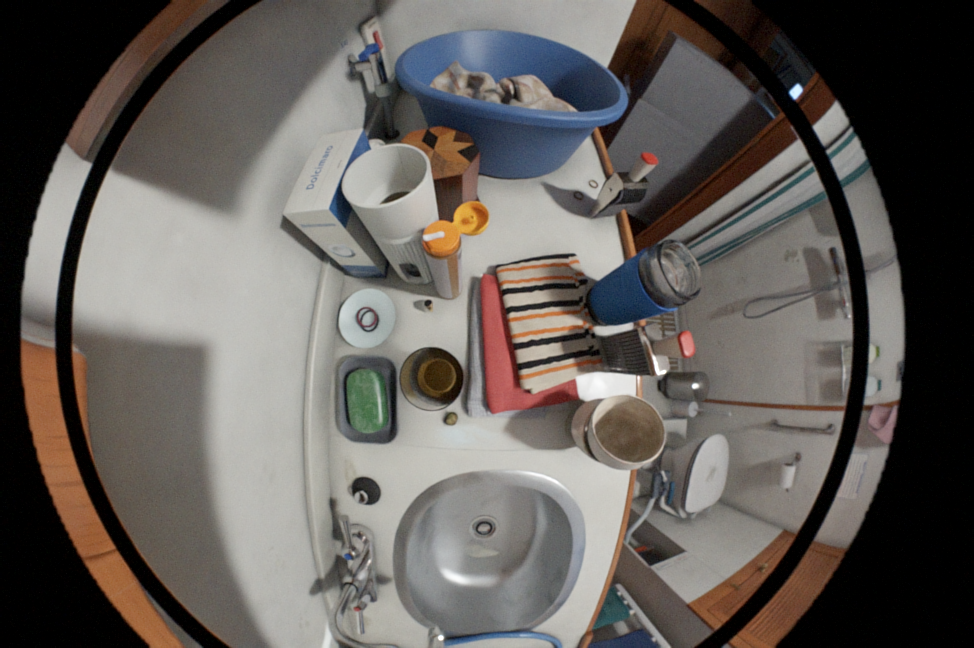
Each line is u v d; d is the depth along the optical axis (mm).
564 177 368
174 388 97
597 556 265
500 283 305
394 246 220
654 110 593
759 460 529
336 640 119
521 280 306
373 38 233
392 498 287
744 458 616
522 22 241
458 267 236
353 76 239
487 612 286
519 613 270
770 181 355
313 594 193
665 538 601
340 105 243
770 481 432
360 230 232
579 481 289
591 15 188
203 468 111
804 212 310
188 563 62
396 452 298
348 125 280
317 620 175
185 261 103
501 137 260
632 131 750
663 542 601
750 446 601
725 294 840
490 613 284
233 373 156
